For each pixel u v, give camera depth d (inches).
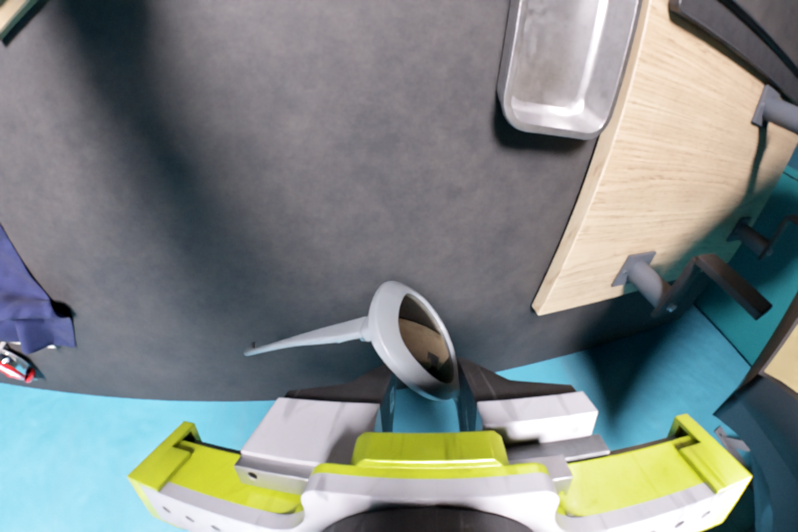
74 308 9.01
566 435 2.97
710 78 6.55
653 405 15.64
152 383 12.77
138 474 2.61
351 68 6.42
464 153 8.30
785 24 5.46
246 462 2.74
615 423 14.91
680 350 19.55
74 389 12.41
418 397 16.68
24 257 7.17
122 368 11.71
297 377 13.97
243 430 13.98
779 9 5.07
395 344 5.06
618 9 5.40
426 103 7.24
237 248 8.91
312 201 8.43
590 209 9.37
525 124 6.76
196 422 13.81
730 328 19.75
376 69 6.53
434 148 8.06
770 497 2.77
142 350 11.10
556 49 6.50
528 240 10.93
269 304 10.61
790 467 2.45
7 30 3.37
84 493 9.08
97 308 9.24
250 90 6.28
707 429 13.41
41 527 6.87
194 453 3.19
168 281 9.16
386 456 2.26
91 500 8.96
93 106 5.42
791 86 6.66
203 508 2.37
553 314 14.79
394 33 6.05
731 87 6.79
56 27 3.98
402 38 6.14
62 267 7.84
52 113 5.11
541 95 7.31
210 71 5.79
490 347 15.46
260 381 13.76
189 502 2.42
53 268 7.76
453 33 6.20
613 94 6.49
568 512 2.06
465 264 11.09
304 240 9.19
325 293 10.74
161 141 6.47
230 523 2.33
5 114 4.57
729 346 19.58
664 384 16.94
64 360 10.77
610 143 7.93
